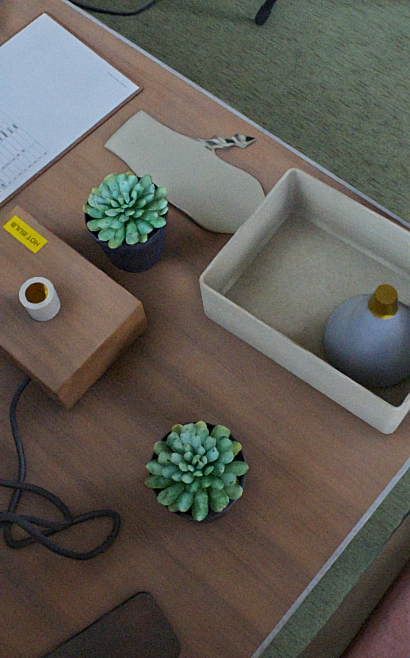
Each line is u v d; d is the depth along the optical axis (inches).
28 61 51.06
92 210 41.72
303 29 89.25
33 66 50.87
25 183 47.49
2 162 48.16
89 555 38.40
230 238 45.13
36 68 50.79
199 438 36.09
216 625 37.22
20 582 38.66
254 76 87.23
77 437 41.28
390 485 39.10
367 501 38.89
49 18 52.33
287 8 90.60
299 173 42.39
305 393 41.26
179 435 37.03
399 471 39.33
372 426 40.32
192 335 43.00
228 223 45.16
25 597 38.37
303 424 40.63
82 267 41.73
